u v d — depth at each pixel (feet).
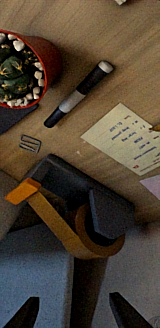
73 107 0.917
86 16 0.684
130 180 1.213
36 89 0.651
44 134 1.110
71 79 0.855
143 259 1.296
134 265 1.305
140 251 1.358
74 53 0.778
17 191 1.046
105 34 0.709
